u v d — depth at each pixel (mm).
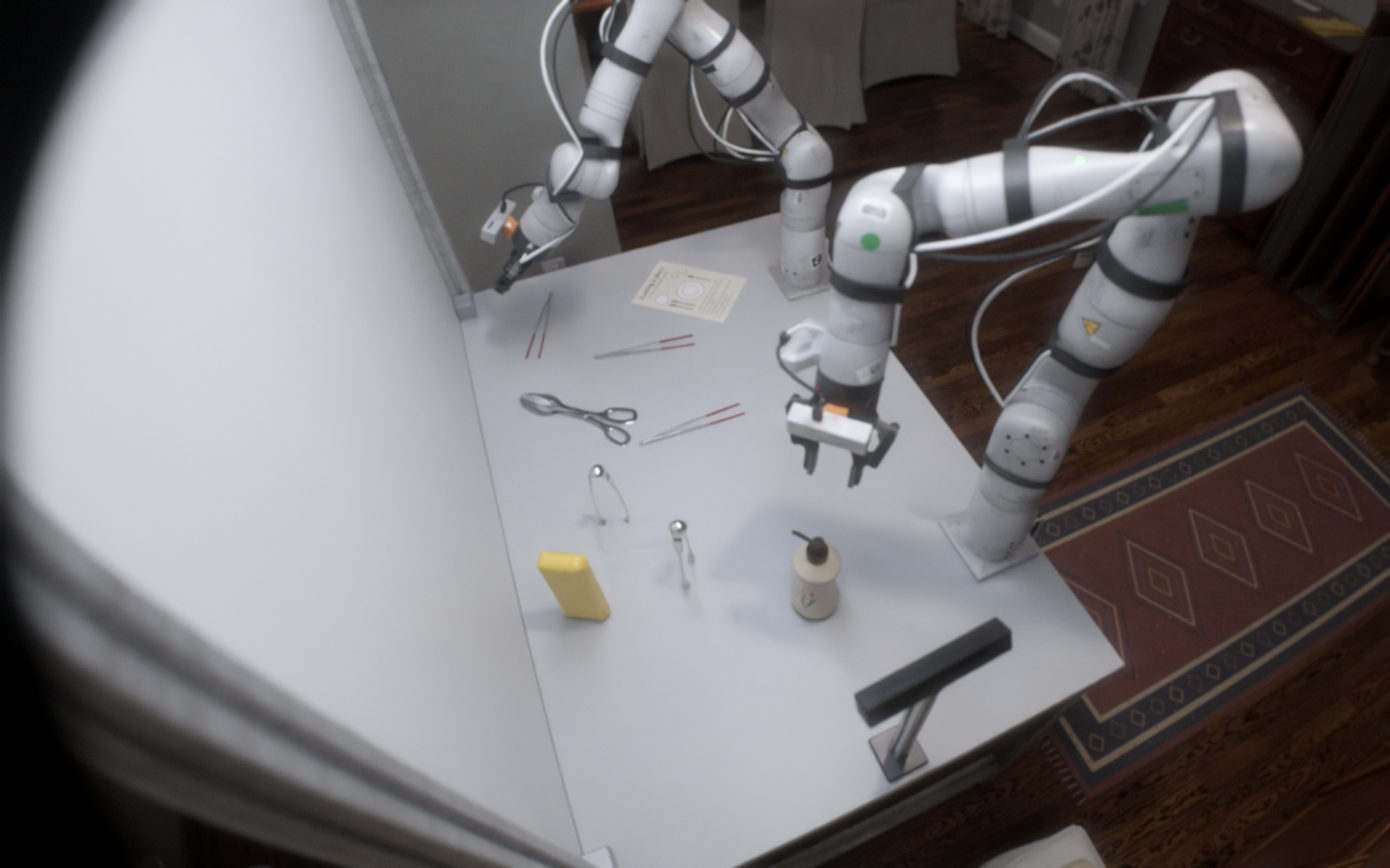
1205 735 1689
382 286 851
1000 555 1081
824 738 938
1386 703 1719
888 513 1165
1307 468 2219
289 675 341
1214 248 2980
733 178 3259
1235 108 521
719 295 1508
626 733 938
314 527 437
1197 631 1864
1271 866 1121
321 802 264
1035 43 4237
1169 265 667
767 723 950
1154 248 661
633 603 1059
